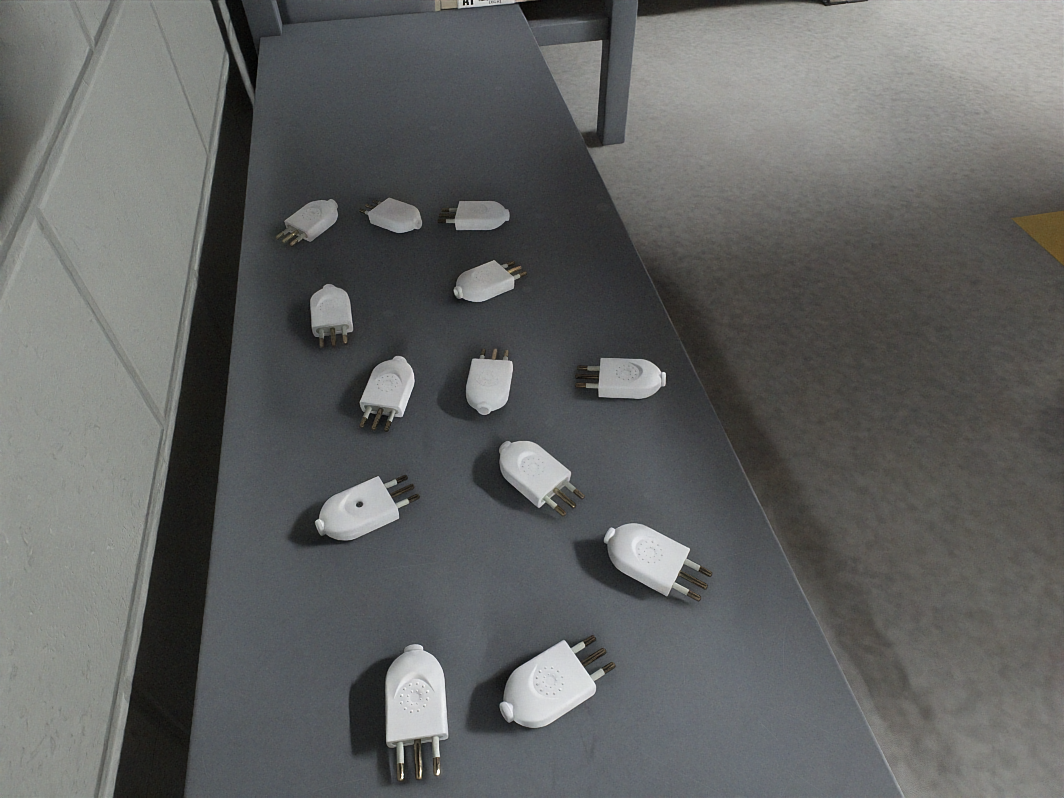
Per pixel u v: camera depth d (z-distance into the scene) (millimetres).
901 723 626
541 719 402
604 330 627
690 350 923
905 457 809
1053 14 1561
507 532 497
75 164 501
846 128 1276
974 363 902
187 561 589
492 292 649
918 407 856
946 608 693
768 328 948
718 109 1328
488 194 766
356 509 493
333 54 989
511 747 407
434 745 400
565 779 396
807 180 1172
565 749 406
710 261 1041
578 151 819
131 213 586
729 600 462
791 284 1005
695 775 397
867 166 1195
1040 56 1437
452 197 763
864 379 887
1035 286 994
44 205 449
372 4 1100
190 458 632
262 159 816
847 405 860
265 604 465
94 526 448
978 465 801
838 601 699
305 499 517
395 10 1111
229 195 920
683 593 460
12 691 349
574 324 633
